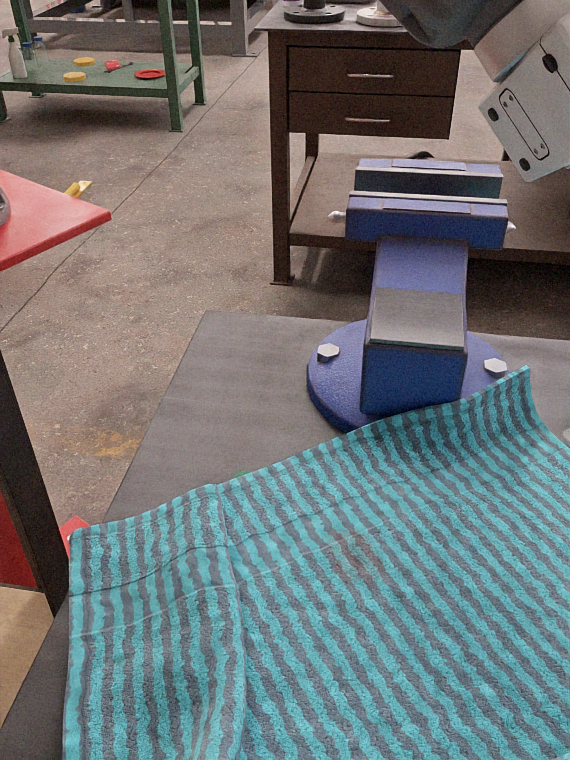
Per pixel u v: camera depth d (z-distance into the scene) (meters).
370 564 0.434
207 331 0.653
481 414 0.512
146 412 1.817
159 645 0.388
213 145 3.356
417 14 0.261
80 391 1.890
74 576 0.435
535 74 0.252
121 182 3.018
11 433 0.445
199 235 2.611
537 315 2.149
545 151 0.285
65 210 0.791
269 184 2.977
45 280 2.364
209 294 2.277
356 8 2.001
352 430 0.533
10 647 0.534
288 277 2.311
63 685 0.384
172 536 0.443
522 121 0.287
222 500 0.477
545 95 0.255
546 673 0.377
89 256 2.494
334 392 0.551
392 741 0.350
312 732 0.354
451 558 0.437
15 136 3.492
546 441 0.522
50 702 0.377
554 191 2.436
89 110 3.804
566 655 0.385
